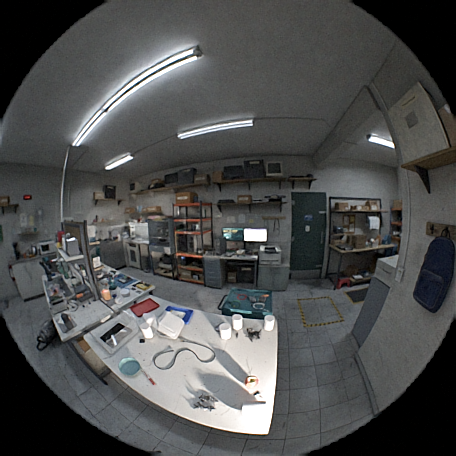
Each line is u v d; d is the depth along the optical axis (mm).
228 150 2802
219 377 436
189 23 279
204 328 864
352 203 2562
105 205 3361
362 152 1974
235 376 443
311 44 371
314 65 586
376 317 690
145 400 349
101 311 776
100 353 350
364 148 1785
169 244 3368
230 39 470
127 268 3524
